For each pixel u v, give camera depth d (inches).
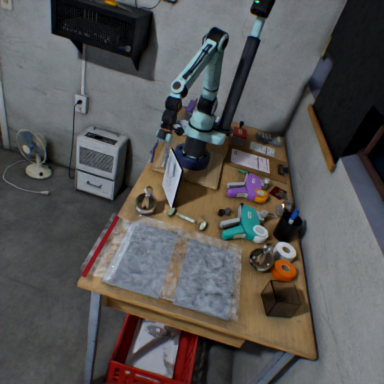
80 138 84.24
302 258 47.24
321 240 42.92
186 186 52.93
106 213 91.01
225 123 53.71
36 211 85.26
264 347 51.16
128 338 64.07
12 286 67.19
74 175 100.96
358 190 38.63
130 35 64.53
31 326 61.75
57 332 62.03
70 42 79.87
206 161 56.13
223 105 81.99
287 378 40.40
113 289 34.54
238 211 50.09
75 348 60.52
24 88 89.78
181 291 35.94
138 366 59.60
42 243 77.61
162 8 71.61
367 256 31.82
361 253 32.98
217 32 40.66
